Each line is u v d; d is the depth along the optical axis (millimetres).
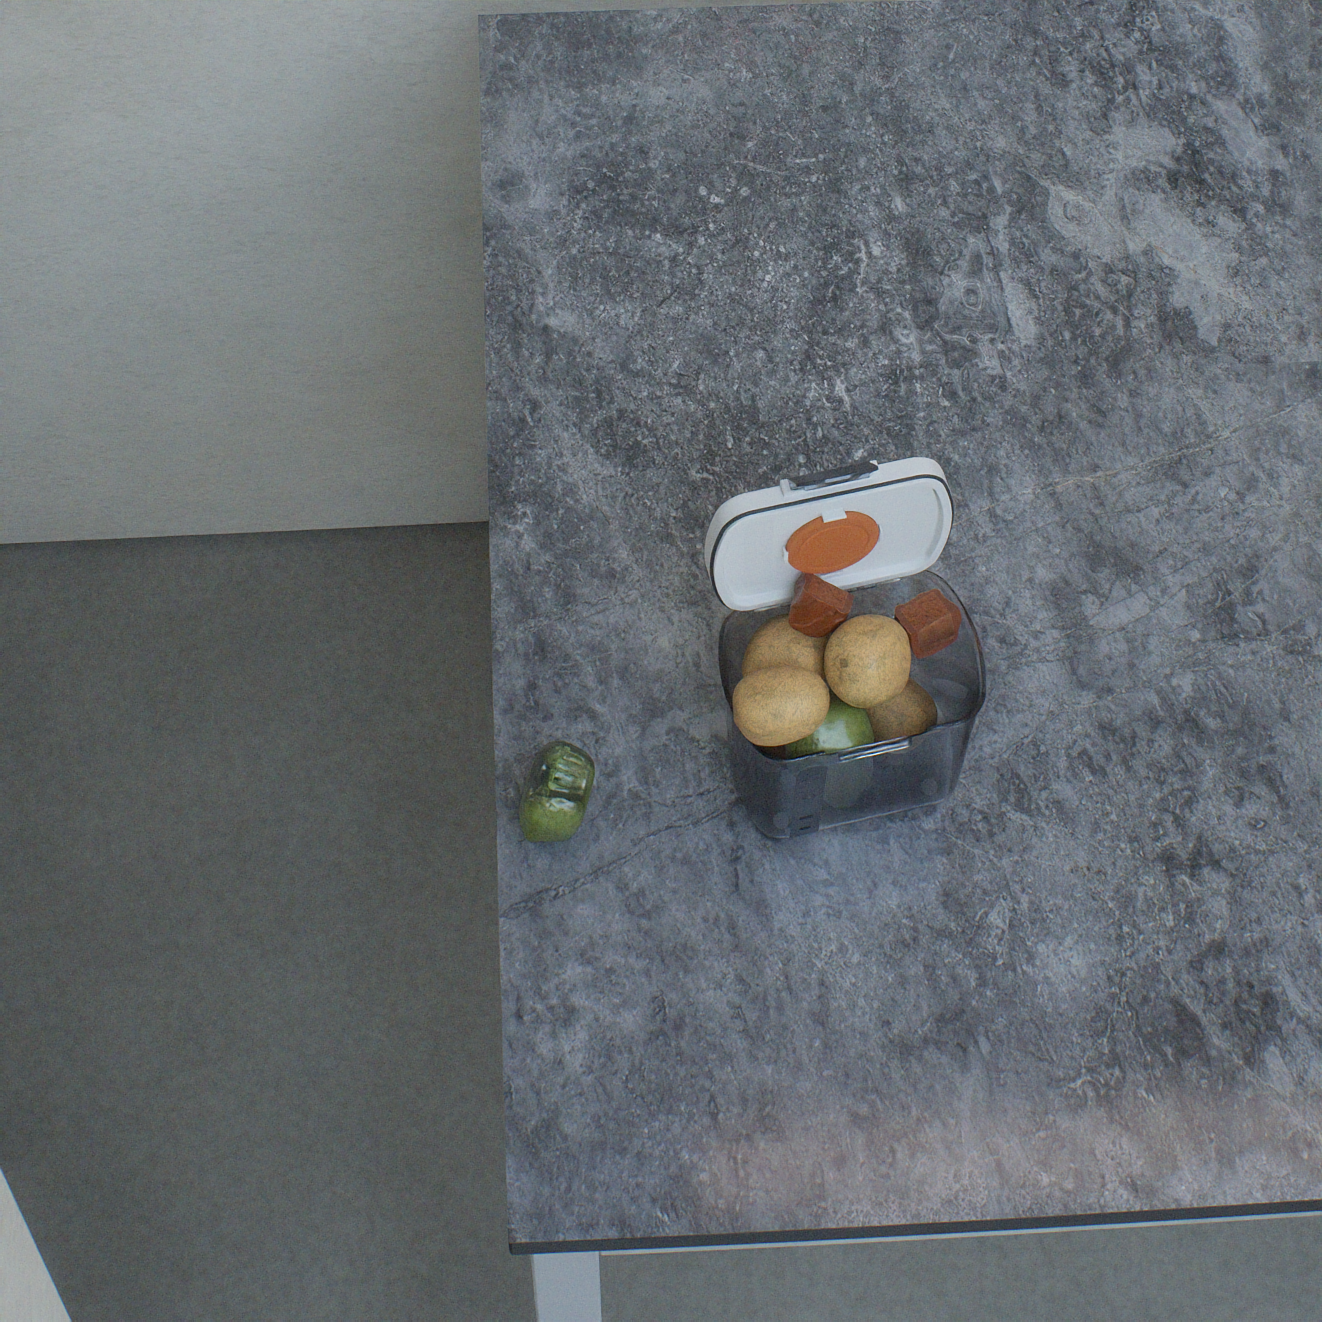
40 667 2782
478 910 2668
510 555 1953
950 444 2001
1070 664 1920
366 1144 2556
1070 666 1919
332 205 2482
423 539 2859
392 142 2426
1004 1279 2505
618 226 2086
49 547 2847
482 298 2592
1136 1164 1752
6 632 2800
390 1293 2490
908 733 1825
